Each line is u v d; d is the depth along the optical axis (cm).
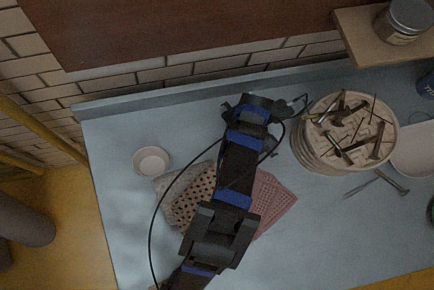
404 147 103.1
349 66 100.4
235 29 75.6
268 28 77.6
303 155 97.2
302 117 89.2
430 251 96.0
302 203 99.8
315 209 99.4
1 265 166.4
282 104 90.4
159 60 88.6
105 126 105.4
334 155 89.9
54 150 156.9
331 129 90.8
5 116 106.2
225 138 72.8
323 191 100.5
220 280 95.0
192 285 71.9
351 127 90.5
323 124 91.5
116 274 95.5
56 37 66.1
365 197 100.0
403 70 109.3
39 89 92.2
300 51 98.3
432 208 96.3
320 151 90.6
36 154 158.2
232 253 61.4
